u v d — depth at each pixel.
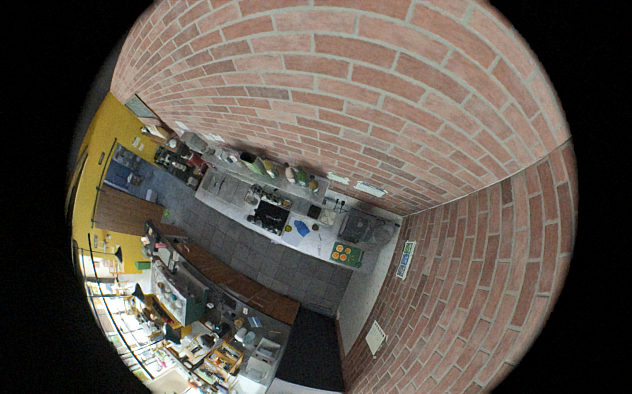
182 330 1.442
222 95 0.576
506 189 0.320
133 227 1.700
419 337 0.472
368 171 0.864
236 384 1.452
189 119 0.933
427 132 0.424
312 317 1.852
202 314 1.271
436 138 0.423
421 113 0.369
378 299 1.141
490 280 0.281
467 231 0.525
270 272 2.396
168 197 2.788
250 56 0.346
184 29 0.157
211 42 0.263
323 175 1.174
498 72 0.096
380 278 1.319
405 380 0.304
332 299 2.266
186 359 1.073
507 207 0.303
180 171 1.946
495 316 0.168
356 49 0.265
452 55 0.156
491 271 0.296
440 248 0.695
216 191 1.840
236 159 1.147
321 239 1.676
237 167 1.296
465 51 0.123
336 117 0.553
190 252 1.902
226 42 0.277
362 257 1.582
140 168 3.140
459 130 0.337
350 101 0.453
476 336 0.189
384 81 0.329
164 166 1.933
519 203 0.238
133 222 1.700
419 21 0.124
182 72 0.400
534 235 0.136
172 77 0.420
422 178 0.689
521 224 0.212
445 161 0.496
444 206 0.788
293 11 0.183
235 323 1.255
